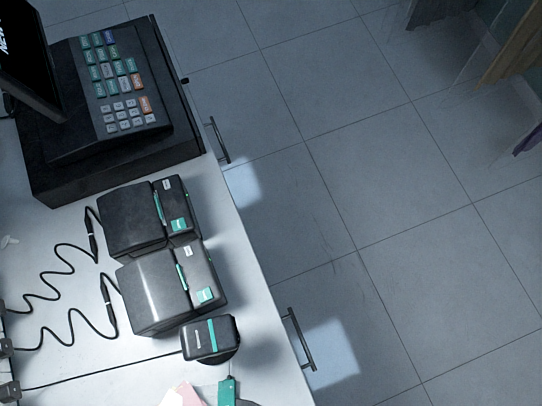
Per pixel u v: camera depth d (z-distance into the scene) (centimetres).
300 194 208.1
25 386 94.3
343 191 208.5
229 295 100.9
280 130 220.1
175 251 92.5
